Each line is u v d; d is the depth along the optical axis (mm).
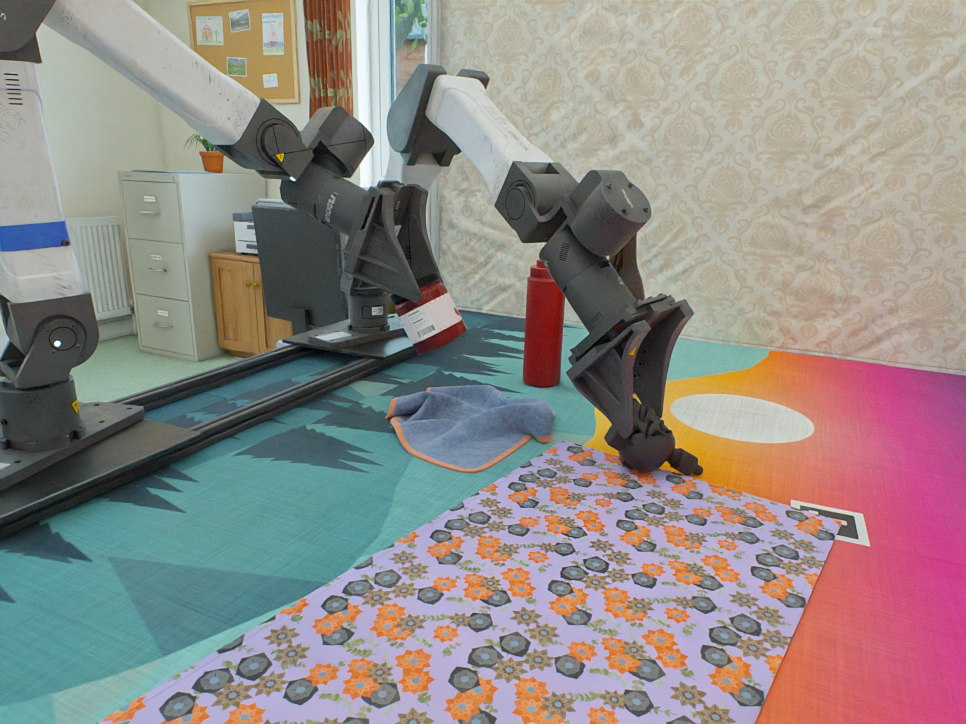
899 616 476
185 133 4201
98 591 476
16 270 572
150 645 425
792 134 1096
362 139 774
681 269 1227
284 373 975
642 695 393
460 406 821
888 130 1041
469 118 757
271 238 2258
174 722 365
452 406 820
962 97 990
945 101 1000
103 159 3970
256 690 388
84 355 618
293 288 2275
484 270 1399
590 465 697
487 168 740
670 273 1238
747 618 465
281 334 3597
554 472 678
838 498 648
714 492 647
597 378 648
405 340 1075
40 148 568
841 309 1132
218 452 706
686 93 1150
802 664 426
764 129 1111
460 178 1372
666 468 701
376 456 708
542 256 682
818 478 689
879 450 765
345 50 3467
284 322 3304
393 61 3644
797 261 1140
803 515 608
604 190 608
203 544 537
